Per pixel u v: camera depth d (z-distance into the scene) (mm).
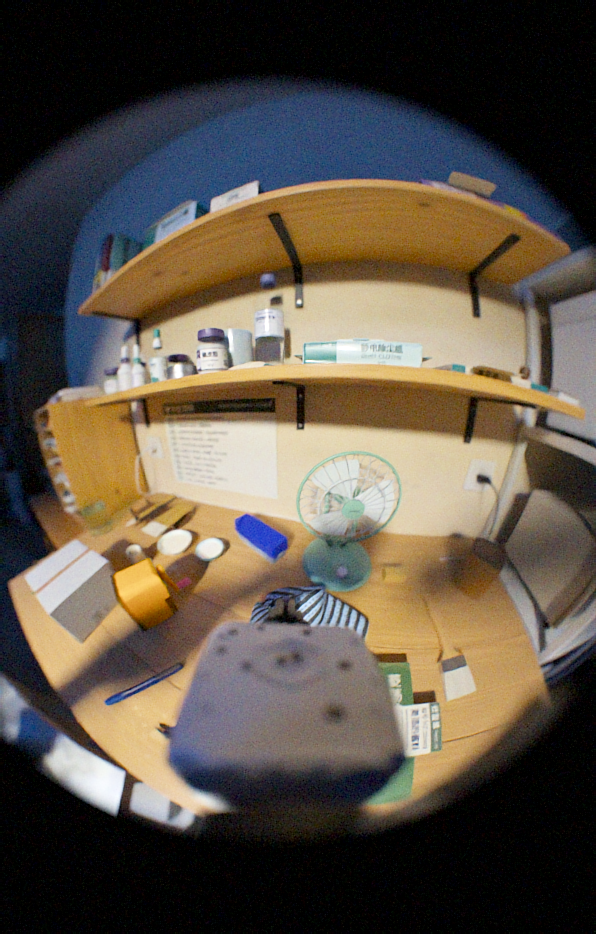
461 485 384
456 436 357
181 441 626
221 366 328
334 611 294
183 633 254
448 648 172
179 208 217
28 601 195
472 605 230
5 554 825
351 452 297
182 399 573
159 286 358
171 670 182
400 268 274
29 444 1130
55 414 392
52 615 148
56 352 1212
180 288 392
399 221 154
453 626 210
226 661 70
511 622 154
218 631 97
